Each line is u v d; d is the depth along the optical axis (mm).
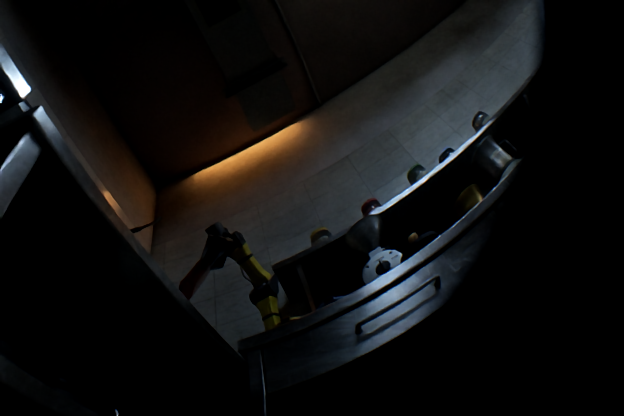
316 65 2519
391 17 2352
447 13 2252
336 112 2362
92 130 2405
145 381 699
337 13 2417
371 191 1543
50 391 264
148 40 2645
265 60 2165
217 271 1721
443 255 494
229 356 637
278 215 1858
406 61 2247
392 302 499
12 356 319
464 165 1020
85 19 2442
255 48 2158
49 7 2456
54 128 574
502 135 960
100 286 608
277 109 2220
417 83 1966
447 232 528
